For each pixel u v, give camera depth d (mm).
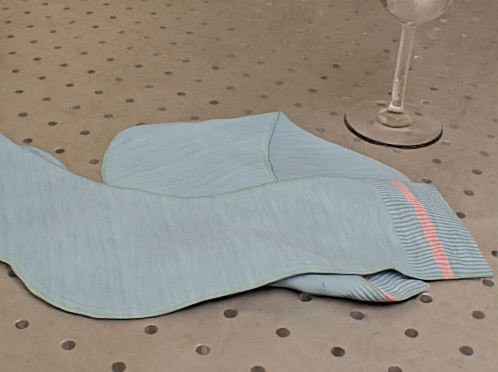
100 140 439
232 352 299
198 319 315
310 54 560
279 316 318
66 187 389
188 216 370
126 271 335
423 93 512
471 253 355
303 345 304
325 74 530
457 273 343
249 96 495
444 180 416
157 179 400
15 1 645
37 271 329
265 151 419
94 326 308
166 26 599
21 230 358
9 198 376
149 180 399
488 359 299
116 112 470
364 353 301
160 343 302
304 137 446
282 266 325
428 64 556
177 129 427
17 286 327
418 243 356
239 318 316
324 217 370
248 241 341
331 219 369
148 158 413
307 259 331
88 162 418
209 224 361
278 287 334
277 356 298
